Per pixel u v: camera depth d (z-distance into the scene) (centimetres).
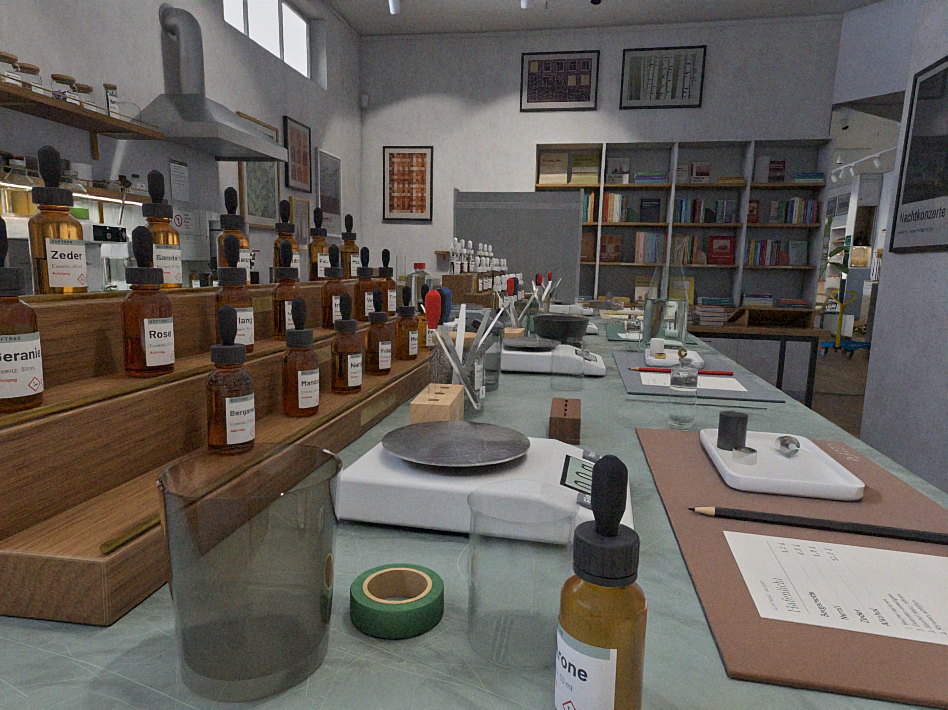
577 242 376.2
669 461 56.9
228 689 26.3
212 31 366.0
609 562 22.3
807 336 366.0
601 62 558.1
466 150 589.2
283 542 39.7
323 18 513.6
